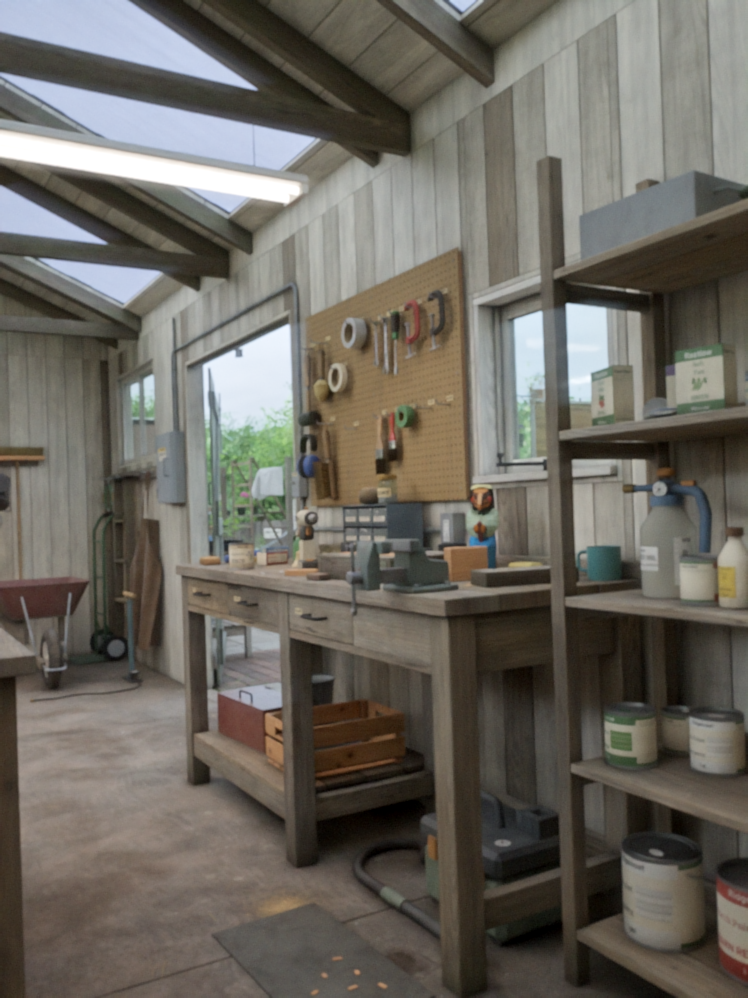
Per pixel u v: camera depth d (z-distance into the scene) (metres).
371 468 3.354
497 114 2.681
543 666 2.561
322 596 2.385
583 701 2.421
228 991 1.960
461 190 2.851
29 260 5.784
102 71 2.558
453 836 1.903
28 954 2.157
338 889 2.468
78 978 2.037
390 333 3.209
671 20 2.102
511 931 2.102
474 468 2.827
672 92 2.105
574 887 1.927
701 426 1.686
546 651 2.063
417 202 3.077
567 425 1.949
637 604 1.751
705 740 1.813
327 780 2.799
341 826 2.957
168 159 2.604
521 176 2.591
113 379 6.879
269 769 2.940
